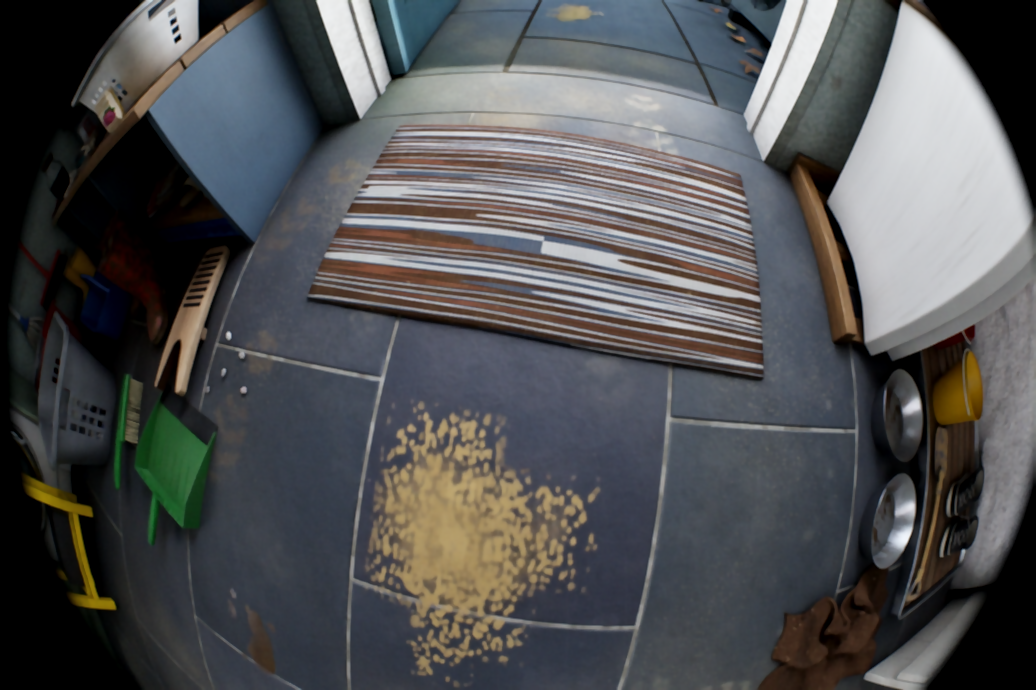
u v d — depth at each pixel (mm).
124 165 386
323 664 352
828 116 467
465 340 529
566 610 401
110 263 349
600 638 384
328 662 355
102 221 536
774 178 648
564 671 366
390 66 761
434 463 472
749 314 529
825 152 559
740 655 348
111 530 362
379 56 693
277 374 517
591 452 474
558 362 516
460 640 385
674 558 420
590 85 747
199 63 267
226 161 457
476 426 488
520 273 556
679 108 722
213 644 322
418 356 522
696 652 362
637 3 1059
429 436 484
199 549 401
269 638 357
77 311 629
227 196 493
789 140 581
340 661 358
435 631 390
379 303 546
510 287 549
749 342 513
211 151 408
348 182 650
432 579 418
